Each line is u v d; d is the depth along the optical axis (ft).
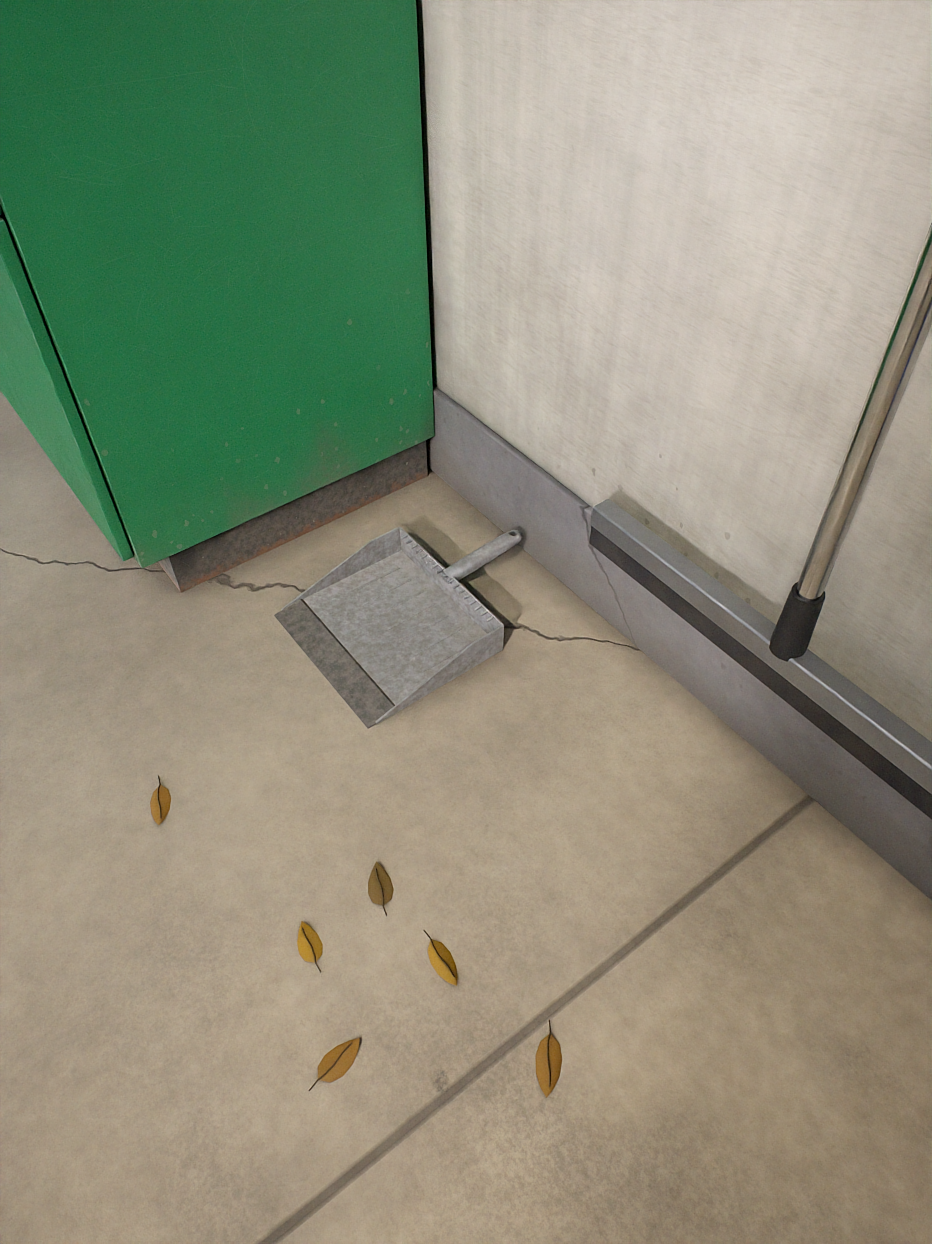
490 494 4.472
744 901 3.235
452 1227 2.585
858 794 3.282
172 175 3.098
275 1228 2.586
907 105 2.112
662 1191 2.641
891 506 2.652
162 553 4.029
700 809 3.485
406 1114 2.781
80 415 3.498
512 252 3.537
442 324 4.191
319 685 3.901
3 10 2.554
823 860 3.339
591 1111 2.783
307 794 3.540
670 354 3.097
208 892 3.269
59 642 4.074
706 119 2.564
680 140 2.667
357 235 3.677
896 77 2.103
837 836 3.405
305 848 3.384
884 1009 2.982
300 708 3.819
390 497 4.733
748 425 2.957
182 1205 2.624
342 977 3.062
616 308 3.208
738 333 2.818
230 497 4.076
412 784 3.567
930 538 2.594
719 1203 2.620
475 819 3.462
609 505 3.451
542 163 3.178
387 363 4.171
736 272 2.720
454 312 4.064
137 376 3.456
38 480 4.843
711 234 2.730
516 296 3.644
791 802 3.503
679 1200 2.626
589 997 3.013
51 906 3.237
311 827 3.443
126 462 3.647
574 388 3.611
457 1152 2.711
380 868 3.311
